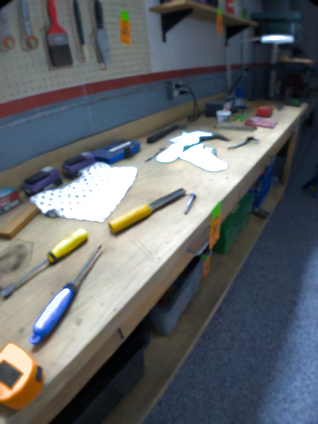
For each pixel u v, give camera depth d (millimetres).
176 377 1038
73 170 809
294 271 1480
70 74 789
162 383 854
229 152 895
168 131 1177
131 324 495
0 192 678
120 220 527
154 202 597
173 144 1018
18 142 743
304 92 2745
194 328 1036
